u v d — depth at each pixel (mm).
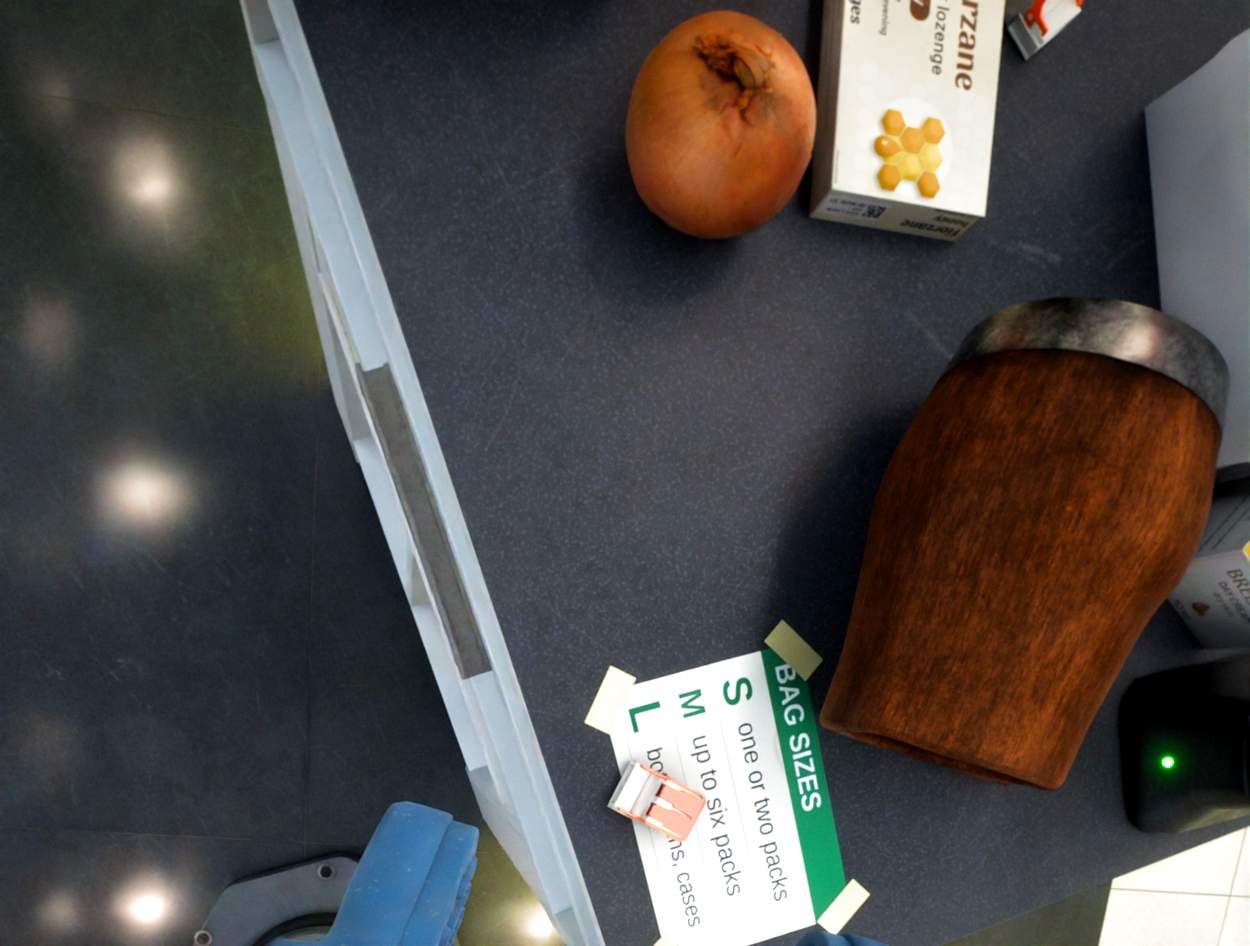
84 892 1333
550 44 355
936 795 468
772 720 441
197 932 1331
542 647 412
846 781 456
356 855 1399
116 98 1111
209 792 1335
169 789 1323
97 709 1279
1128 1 393
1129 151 409
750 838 453
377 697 1350
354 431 1128
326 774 1362
